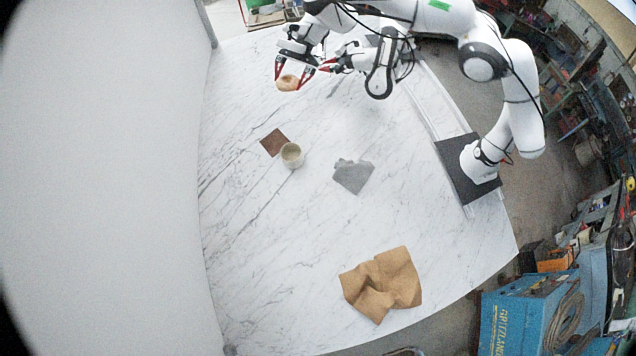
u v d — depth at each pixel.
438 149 0.766
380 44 0.561
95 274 0.166
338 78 0.964
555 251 0.864
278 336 0.519
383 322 0.543
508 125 0.492
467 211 0.676
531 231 1.310
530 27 1.791
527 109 0.342
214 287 0.576
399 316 0.549
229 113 0.876
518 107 0.361
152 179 0.450
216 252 0.630
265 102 0.899
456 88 2.002
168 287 0.375
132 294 0.243
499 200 0.696
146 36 0.415
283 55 0.585
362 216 0.695
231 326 0.520
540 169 1.592
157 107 0.514
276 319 0.545
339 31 0.500
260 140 0.808
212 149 0.798
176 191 0.568
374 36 1.090
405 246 0.635
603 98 1.387
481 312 0.867
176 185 0.576
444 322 1.075
